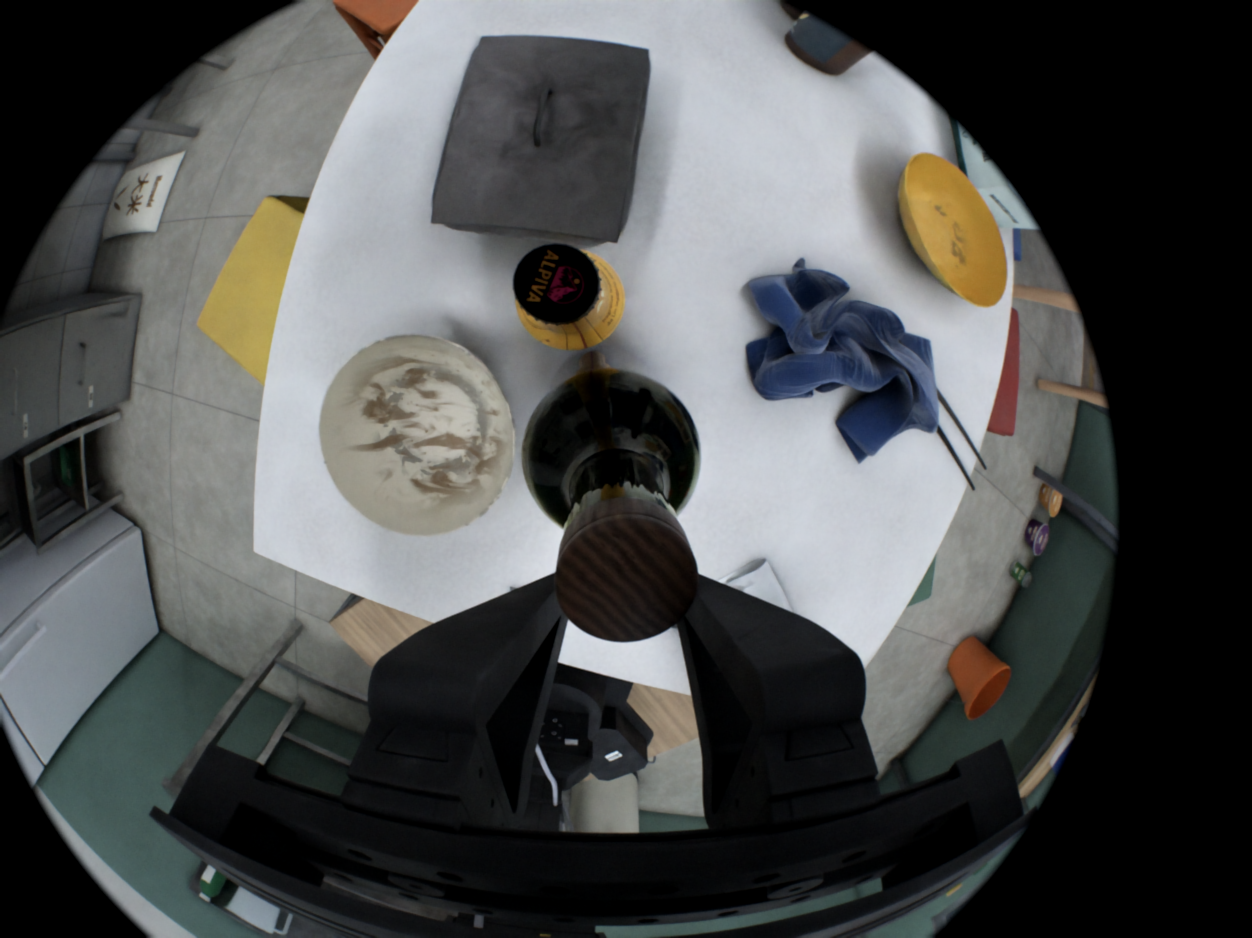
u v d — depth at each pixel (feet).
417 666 0.249
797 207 0.921
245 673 5.328
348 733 5.374
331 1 1.778
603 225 0.848
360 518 1.410
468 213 0.859
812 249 0.965
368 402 1.186
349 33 2.148
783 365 1.004
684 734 2.161
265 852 0.191
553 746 1.625
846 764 0.176
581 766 1.524
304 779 4.483
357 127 0.924
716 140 0.875
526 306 0.446
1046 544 3.269
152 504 4.452
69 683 3.011
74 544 3.563
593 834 0.186
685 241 1.016
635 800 4.745
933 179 0.679
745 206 0.949
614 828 4.223
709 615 0.317
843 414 1.117
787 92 0.743
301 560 1.499
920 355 1.008
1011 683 3.309
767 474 1.231
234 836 0.171
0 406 1.628
